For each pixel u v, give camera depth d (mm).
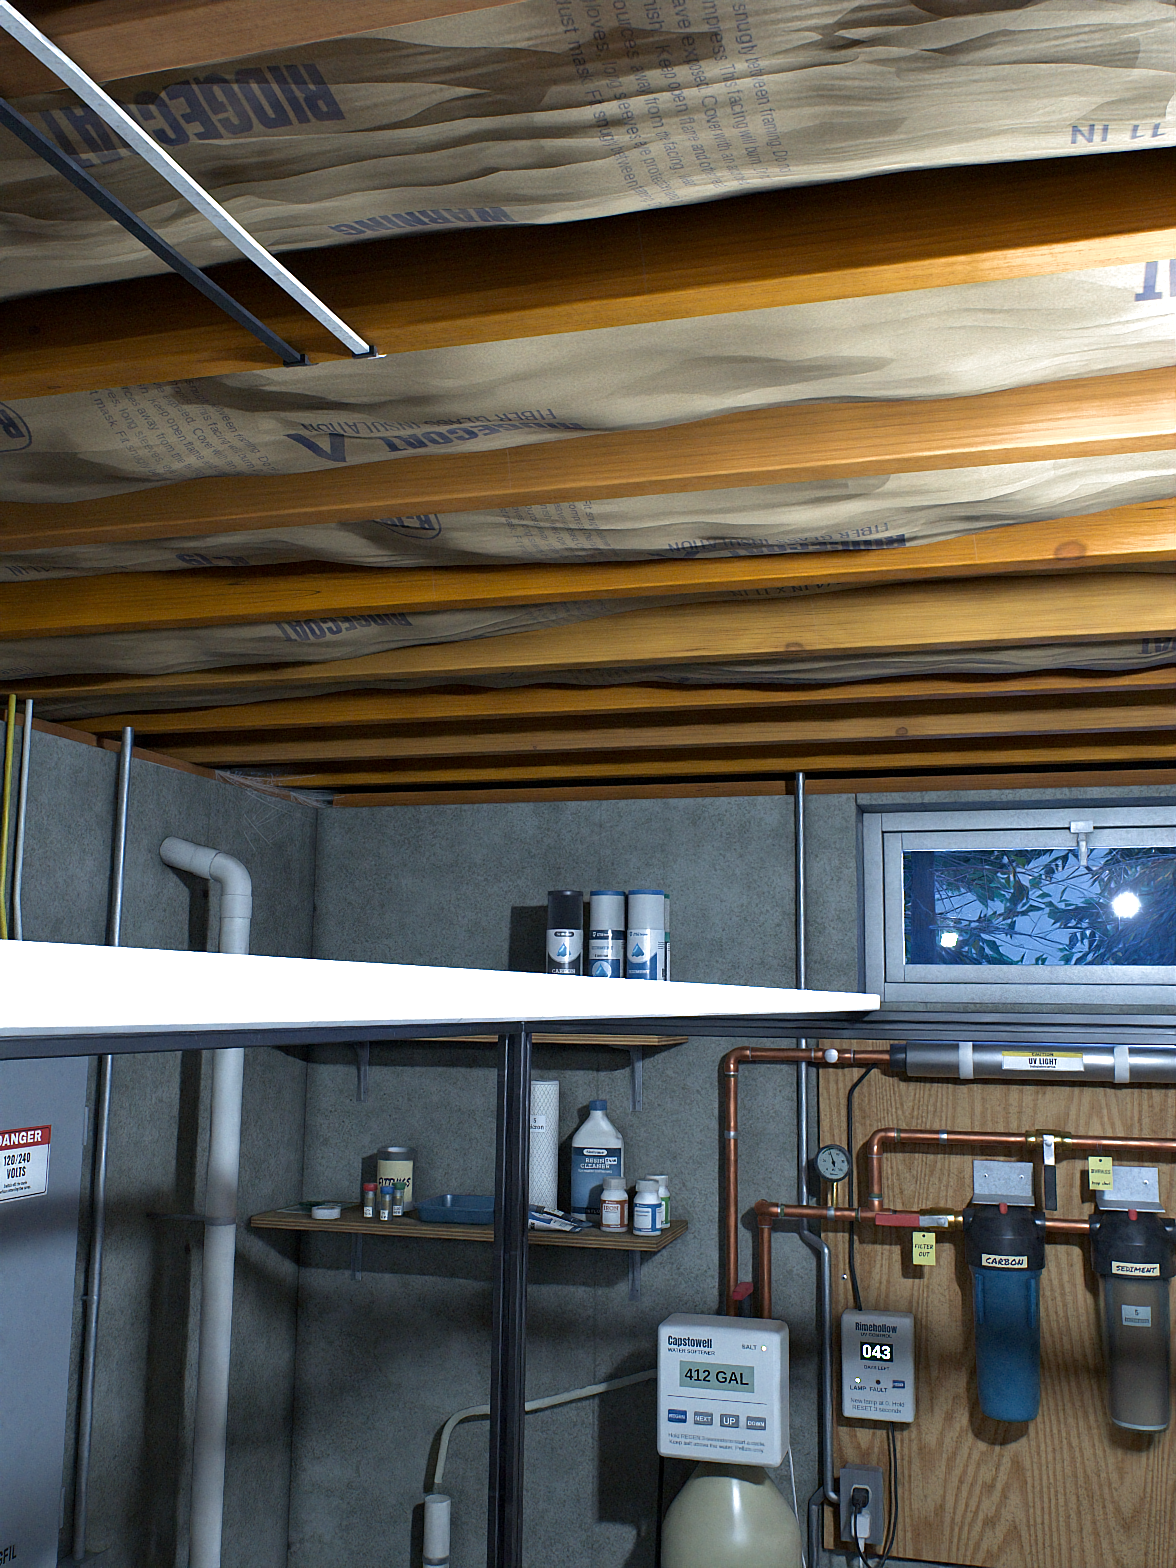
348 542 1440
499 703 2194
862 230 852
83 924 2239
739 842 2737
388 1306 2798
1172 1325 2396
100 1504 2237
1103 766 2736
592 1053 2758
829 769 2669
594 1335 2679
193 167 802
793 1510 2538
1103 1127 2470
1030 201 826
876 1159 2477
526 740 2501
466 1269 2765
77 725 2400
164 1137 2432
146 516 1328
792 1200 2615
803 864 2679
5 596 1732
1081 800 2596
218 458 1165
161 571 1675
